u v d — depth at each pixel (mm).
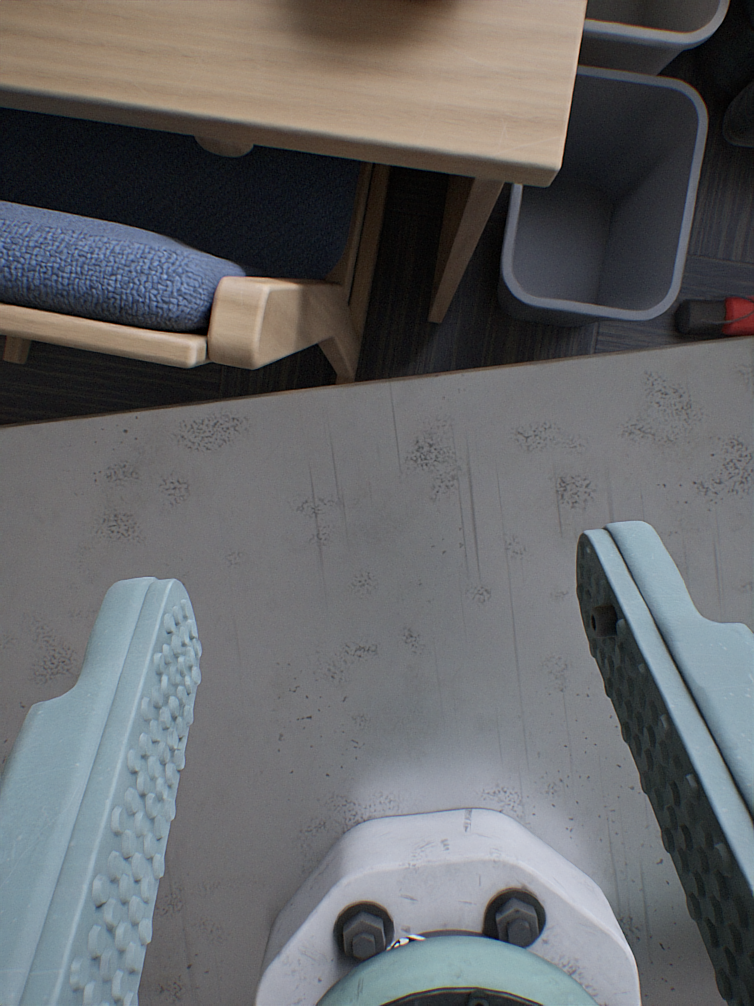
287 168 678
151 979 404
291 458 386
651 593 111
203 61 377
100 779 95
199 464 387
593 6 1100
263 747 396
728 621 389
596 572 121
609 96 893
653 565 115
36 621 393
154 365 1142
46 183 682
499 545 388
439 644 391
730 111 1048
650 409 383
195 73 377
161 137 674
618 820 396
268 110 378
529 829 397
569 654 391
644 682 101
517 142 378
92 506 389
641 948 401
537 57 375
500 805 396
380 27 375
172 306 337
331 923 354
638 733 106
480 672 392
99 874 86
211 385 1143
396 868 352
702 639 102
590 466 385
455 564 389
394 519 388
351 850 374
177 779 117
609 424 384
